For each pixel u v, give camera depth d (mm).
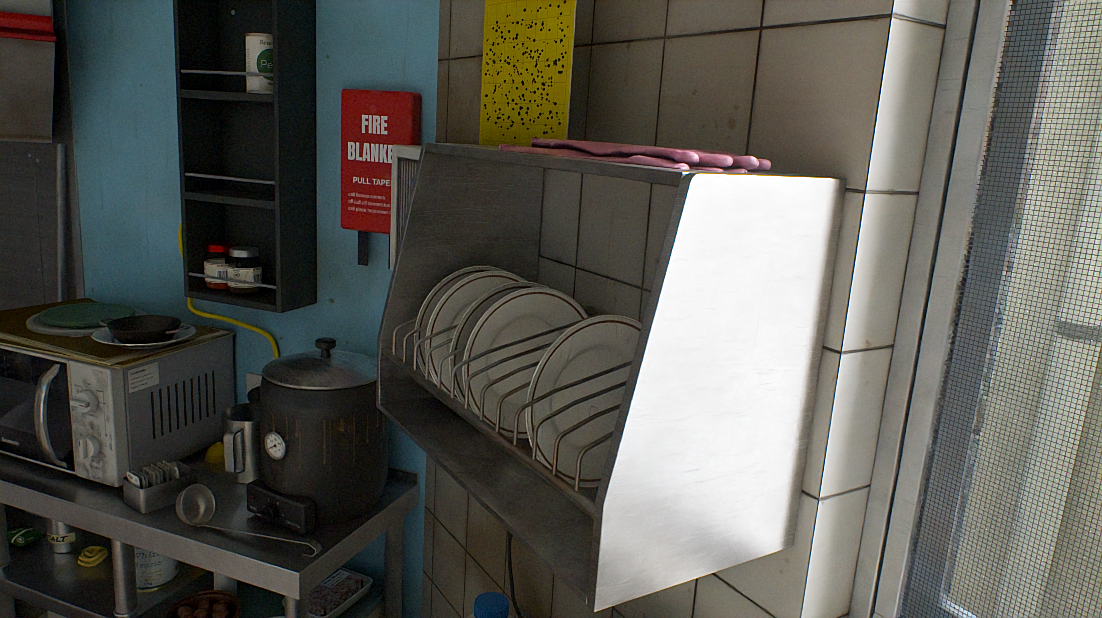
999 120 725
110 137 1769
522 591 1295
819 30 726
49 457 1489
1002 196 676
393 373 1092
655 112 931
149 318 1630
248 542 1356
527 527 777
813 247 704
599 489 644
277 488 1410
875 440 790
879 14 672
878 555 795
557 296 962
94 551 1667
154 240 1778
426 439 978
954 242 709
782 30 762
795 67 752
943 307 722
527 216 1151
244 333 1732
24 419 1711
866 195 697
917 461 755
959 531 729
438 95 1449
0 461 1595
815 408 758
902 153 711
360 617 1581
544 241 1164
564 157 786
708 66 851
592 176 1049
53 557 1661
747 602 853
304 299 1600
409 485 1609
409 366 999
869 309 736
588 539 762
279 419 1377
